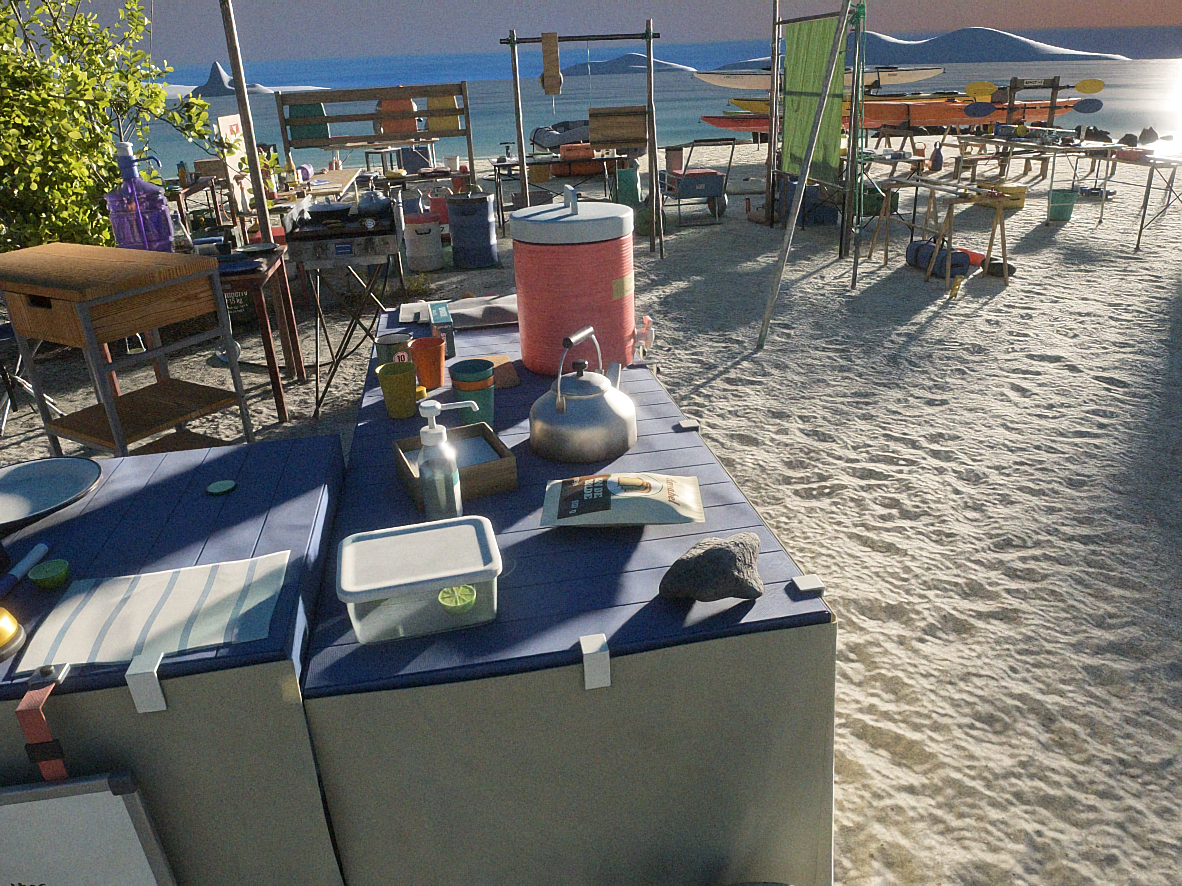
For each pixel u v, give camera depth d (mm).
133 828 894
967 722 2024
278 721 935
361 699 947
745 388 4201
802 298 5764
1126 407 3783
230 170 5586
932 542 2794
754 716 1053
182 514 1216
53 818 869
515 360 2002
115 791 869
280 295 4486
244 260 4020
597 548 1199
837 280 6204
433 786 1000
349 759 973
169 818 962
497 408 1718
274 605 991
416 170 13721
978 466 3297
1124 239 7253
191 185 7510
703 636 1014
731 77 14627
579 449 1447
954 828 1741
